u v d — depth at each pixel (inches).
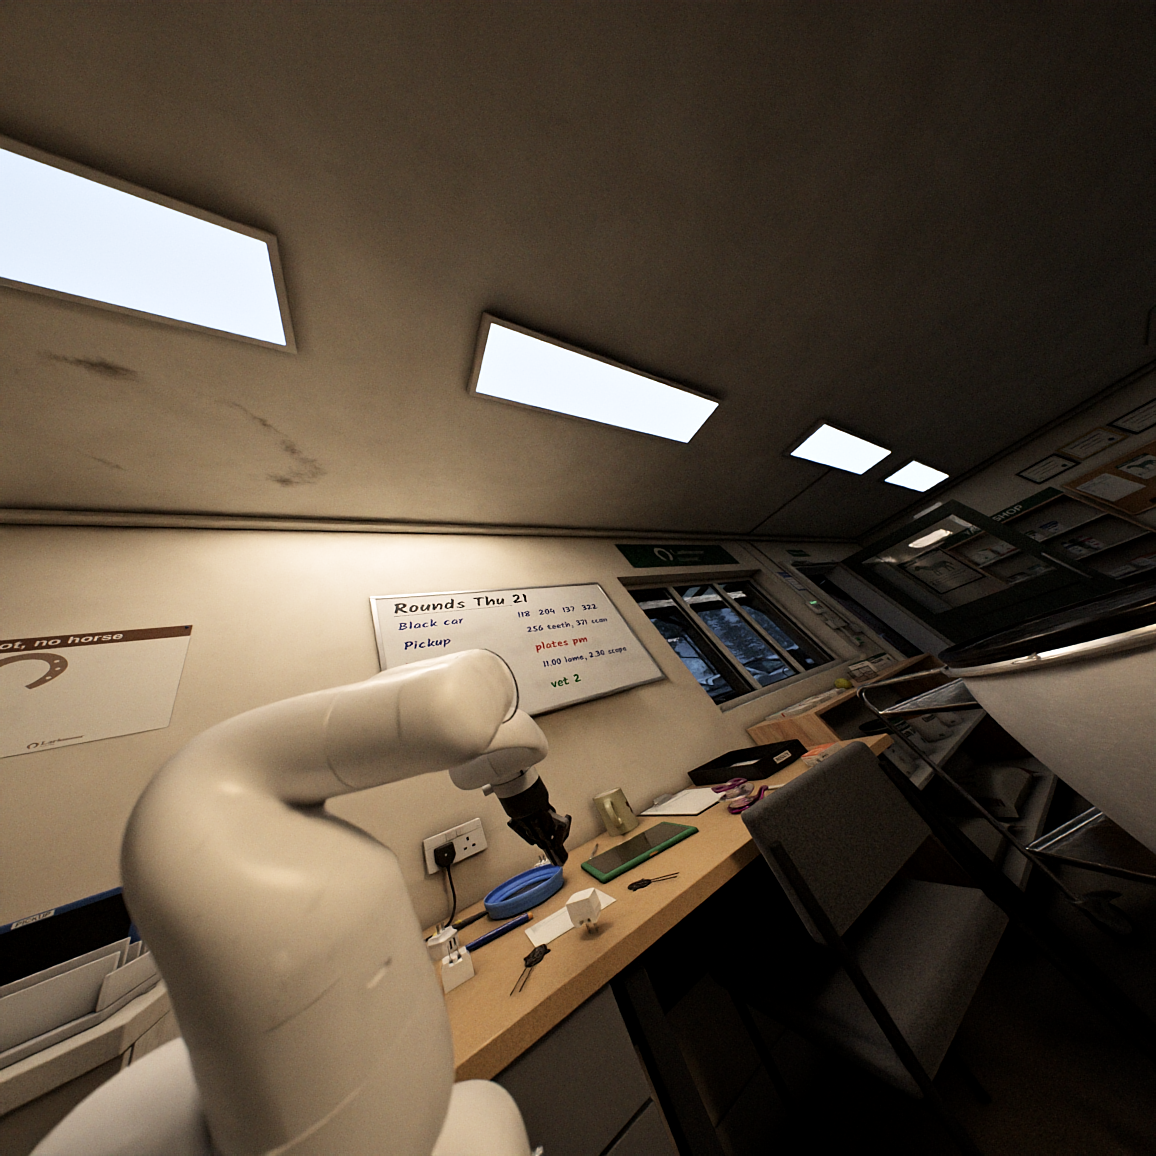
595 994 17.75
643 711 57.85
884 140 41.33
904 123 40.54
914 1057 17.27
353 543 64.06
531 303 44.38
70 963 20.16
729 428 77.44
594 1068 16.02
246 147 28.40
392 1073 5.70
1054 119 45.06
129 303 32.68
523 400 54.07
